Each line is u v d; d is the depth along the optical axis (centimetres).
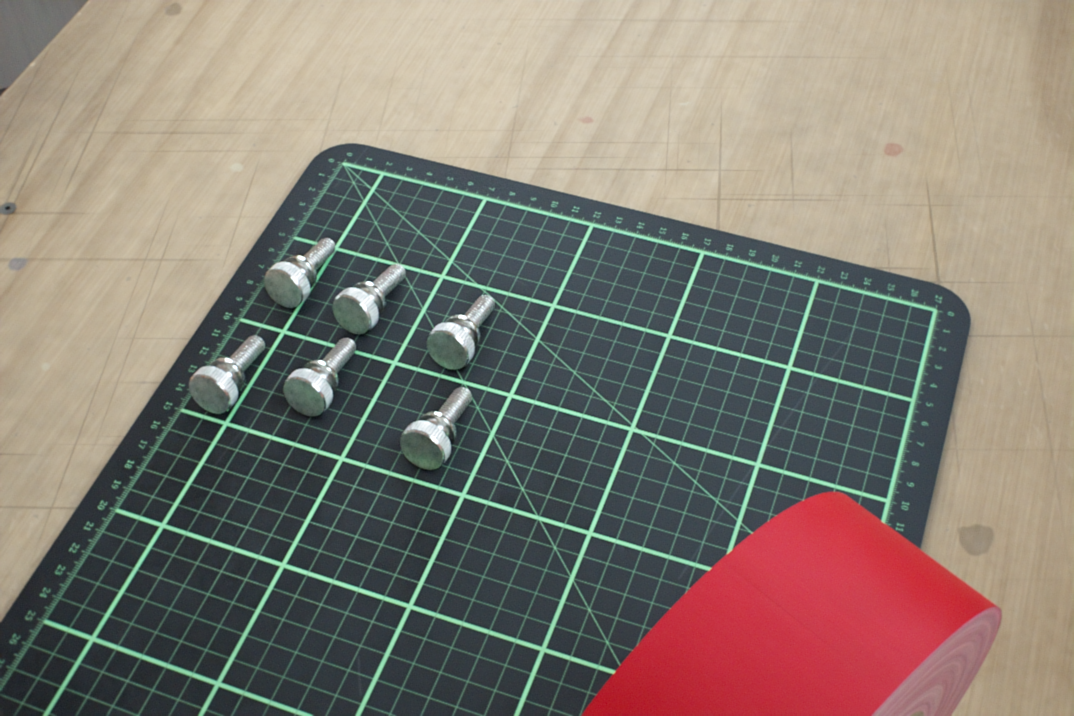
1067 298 58.6
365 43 70.2
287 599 49.7
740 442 53.8
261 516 52.0
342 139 65.7
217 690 47.5
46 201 63.4
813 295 58.5
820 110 66.4
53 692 47.5
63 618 49.4
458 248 60.6
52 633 49.0
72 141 66.0
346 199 62.6
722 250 60.2
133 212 62.8
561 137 65.5
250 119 66.7
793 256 59.9
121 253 61.2
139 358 57.4
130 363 57.2
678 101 67.0
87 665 48.2
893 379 55.6
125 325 58.5
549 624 48.9
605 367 56.2
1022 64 68.4
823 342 56.9
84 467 53.9
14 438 54.9
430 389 55.7
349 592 49.9
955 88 67.3
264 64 69.3
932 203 62.3
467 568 50.4
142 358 57.4
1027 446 53.8
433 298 58.8
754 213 62.1
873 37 69.9
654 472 53.0
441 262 60.1
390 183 63.2
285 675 47.8
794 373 55.9
